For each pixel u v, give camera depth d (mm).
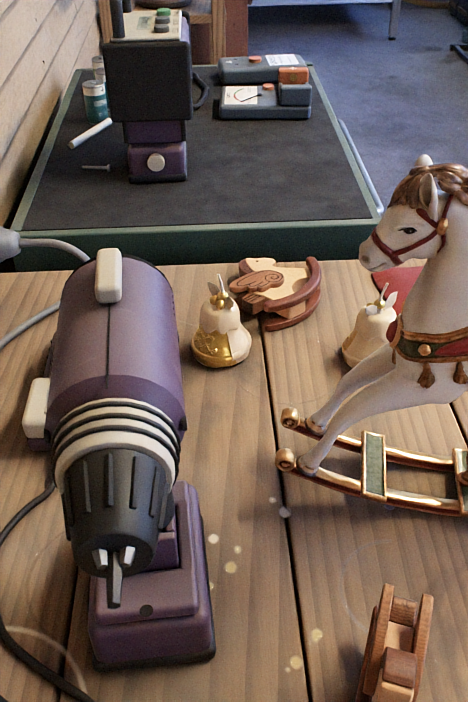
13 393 613
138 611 387
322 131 1016
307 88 1020
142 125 857
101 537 245
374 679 353
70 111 1094
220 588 461
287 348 657
